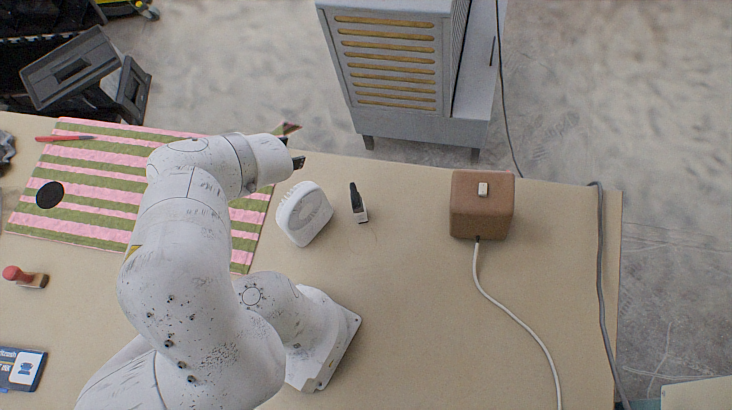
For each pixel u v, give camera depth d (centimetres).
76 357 88.9
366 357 82.4
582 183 182.8
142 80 220.8
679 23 201.9
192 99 219.7
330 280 88.0
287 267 89.9
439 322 82.9
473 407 77.6
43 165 104.5
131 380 39.5
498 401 77.5
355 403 80.0
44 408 86.3
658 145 184.3
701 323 160.7
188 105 218.8
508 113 197.1
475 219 78.0
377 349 82.6
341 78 155.4
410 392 79.6
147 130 104.2
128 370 40.4
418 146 196.9
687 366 156.8
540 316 81.2
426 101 158.8
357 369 81.9
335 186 94.5
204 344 36.7
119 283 36.0
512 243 86.2
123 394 39.0
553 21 210.1
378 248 89.0
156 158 54.5
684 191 176.9
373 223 90.8
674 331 160.9
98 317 91.1
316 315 72.8
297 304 62.4
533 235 86.2
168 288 35.1
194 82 223.0
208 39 231.1
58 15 198.4
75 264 95.6
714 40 197.0
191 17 237.4
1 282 96.3
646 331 161.9
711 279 165.1
